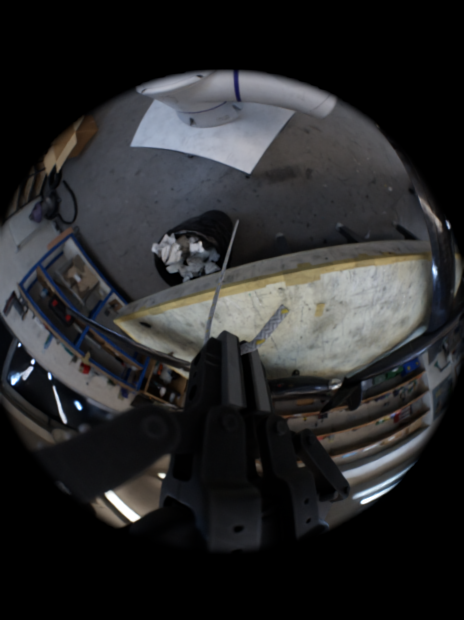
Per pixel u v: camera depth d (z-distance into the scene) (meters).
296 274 0.406
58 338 0.906
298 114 0.280
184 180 0.846
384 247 0.301
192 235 0.597
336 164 0.523
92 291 1.665
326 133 0.339
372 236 0.824
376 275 0.329
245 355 0.068
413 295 0.305
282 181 0.769
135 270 1.543
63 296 0.969
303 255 0.443
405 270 0.263
